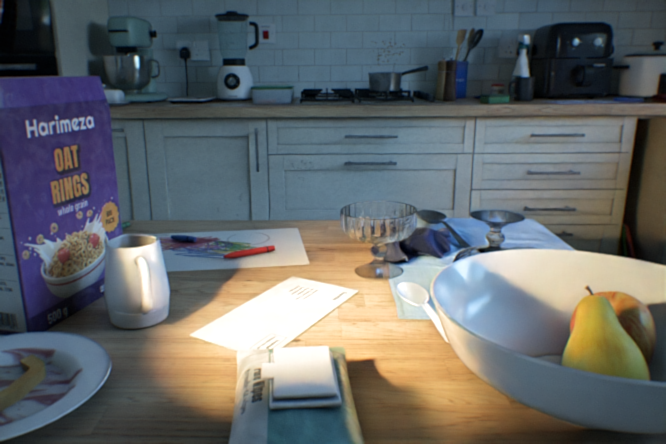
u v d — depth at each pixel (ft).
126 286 2.138
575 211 7.320
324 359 1.585
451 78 7.549
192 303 2.443
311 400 1.425
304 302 2.431
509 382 1.432
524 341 1.952
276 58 8.682
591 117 6.975
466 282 2.005
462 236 3.362
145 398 1.741
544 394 1.369
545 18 8.440
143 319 2.186
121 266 2.127
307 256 3.039
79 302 2.367
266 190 7.314
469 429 1.580
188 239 3.276
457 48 8.055
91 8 7.920
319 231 3.500
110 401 1.726
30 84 2.040
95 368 1.802
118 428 1.596
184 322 2.261
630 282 1.995
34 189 2.082
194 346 2.065
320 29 8.555
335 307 2.378
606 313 1.615
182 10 8.529
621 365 1.510
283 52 8.656
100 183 2.447
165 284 2.243
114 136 7.175
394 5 8.441
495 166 7.189
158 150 7.208
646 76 7.597
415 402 1.709
